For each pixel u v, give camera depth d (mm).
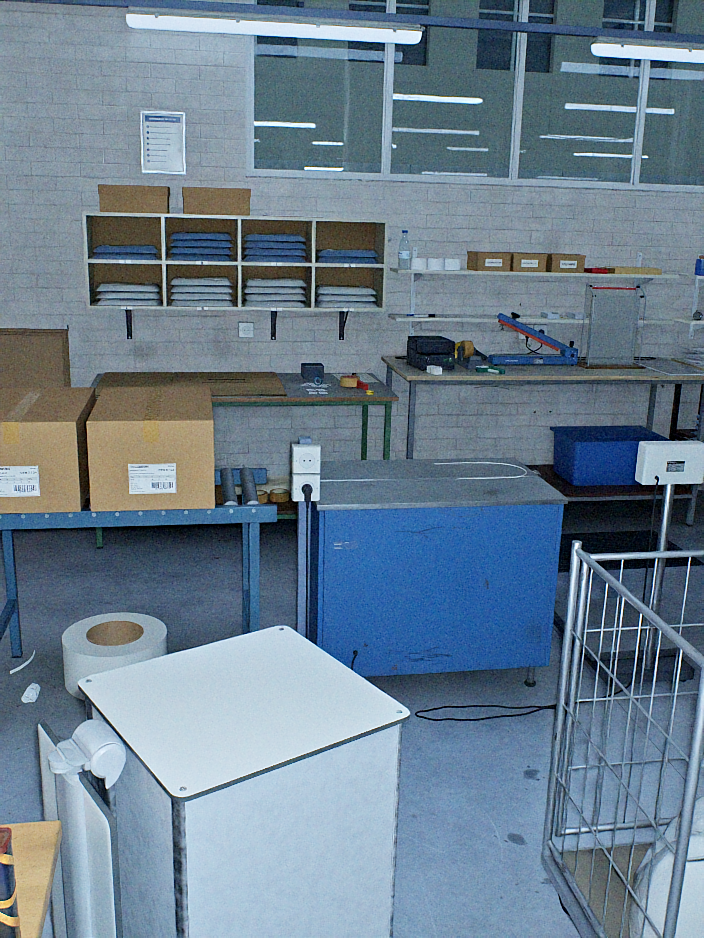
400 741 1624
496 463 3722
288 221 5248
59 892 1653
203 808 1409
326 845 1583
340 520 3164
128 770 1558
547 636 3422
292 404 4778
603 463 5372
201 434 2985
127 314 5093
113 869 1371
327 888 1609
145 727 1541
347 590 3238
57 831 1299
